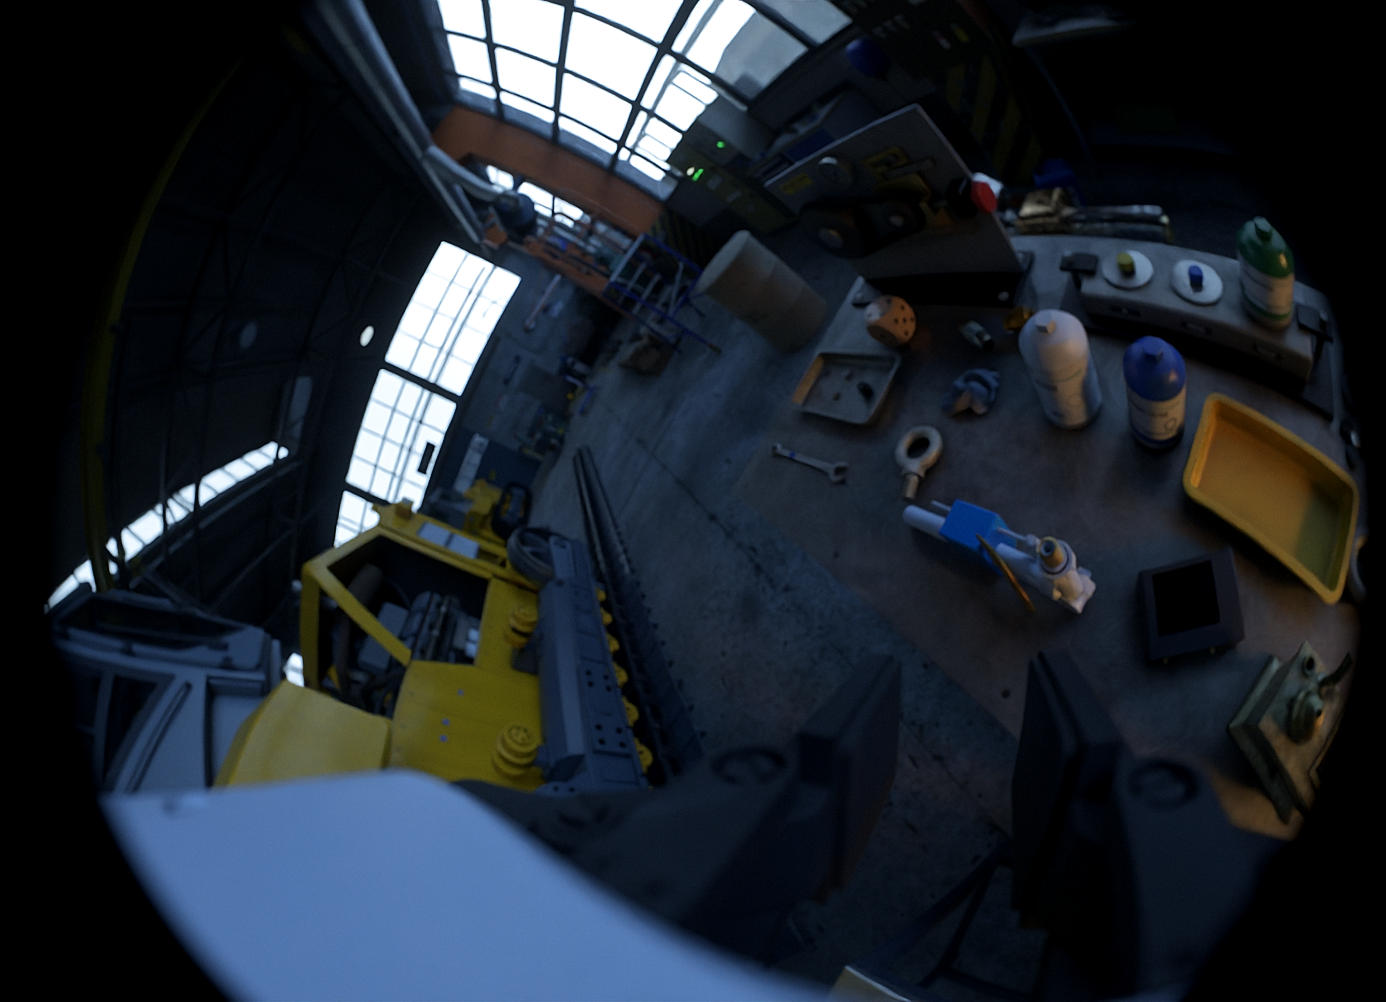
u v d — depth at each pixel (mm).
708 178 3498
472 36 1687
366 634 2437
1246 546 143
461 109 3326
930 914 433
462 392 13542
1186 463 226
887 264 727
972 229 452
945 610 468
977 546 382
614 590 3449
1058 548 260
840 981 302
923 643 478
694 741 1959
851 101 1783
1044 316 300
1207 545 191
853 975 297
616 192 5036
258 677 991
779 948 1007
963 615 444
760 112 2522
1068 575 266
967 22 484
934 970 549
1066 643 318
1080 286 365
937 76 933
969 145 1693
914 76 1010
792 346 2733
